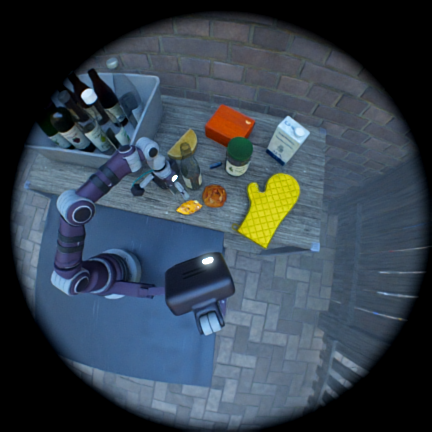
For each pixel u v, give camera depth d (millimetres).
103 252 615
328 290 1448
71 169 680
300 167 724
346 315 1102
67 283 365
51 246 651
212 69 650
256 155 725
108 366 575
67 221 312
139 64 660
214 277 236
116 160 347
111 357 583
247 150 577
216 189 665
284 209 656
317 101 684
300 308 1414
